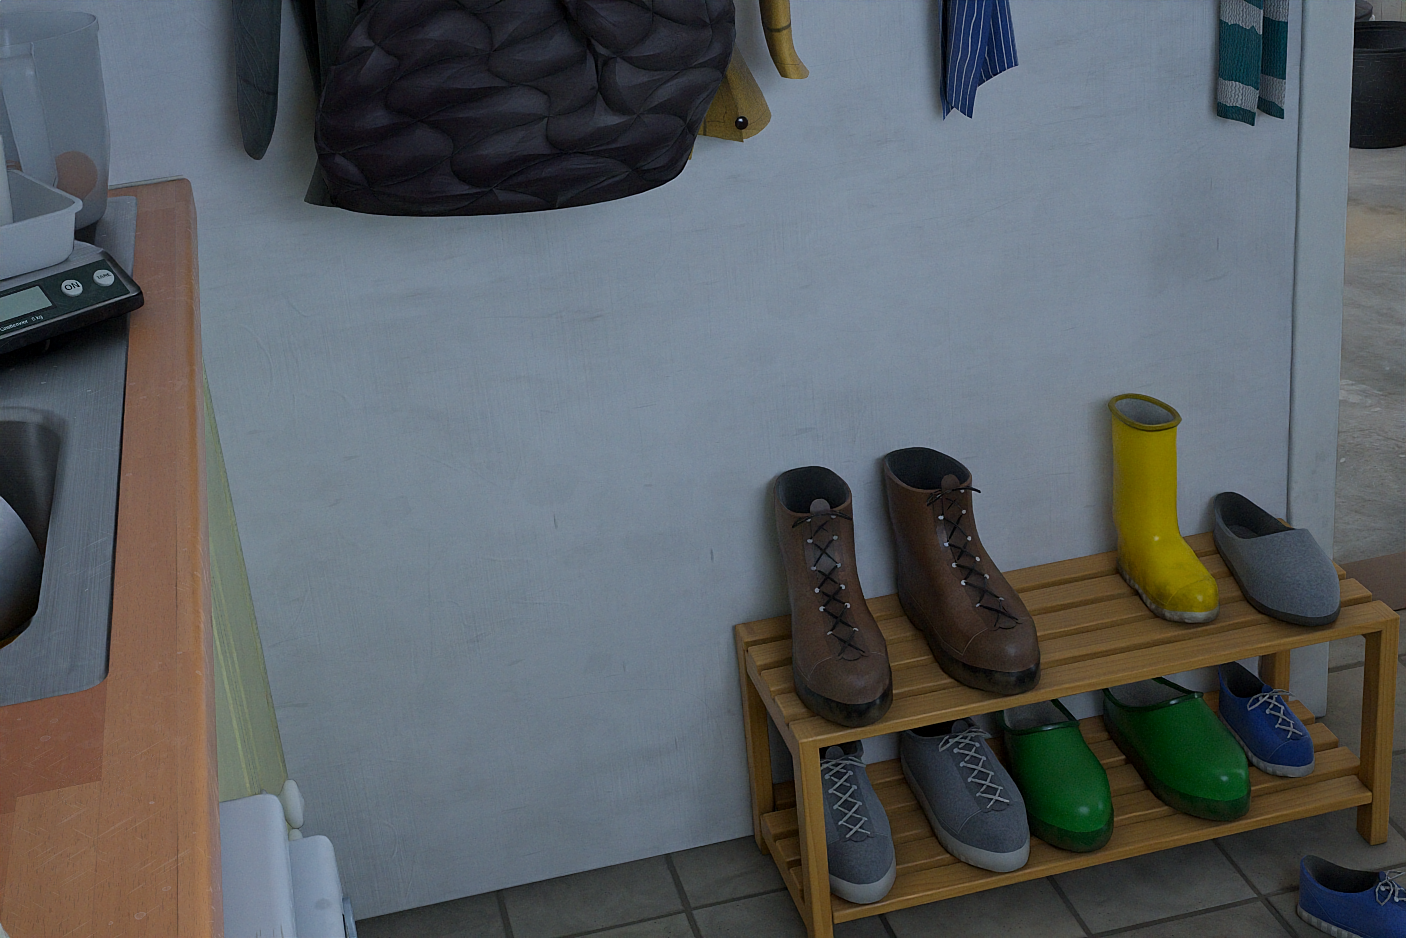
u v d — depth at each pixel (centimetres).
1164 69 222.7
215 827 98.5
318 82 197.6
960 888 223.0
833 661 210.6
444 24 178.1
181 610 115.2
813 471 229.5
